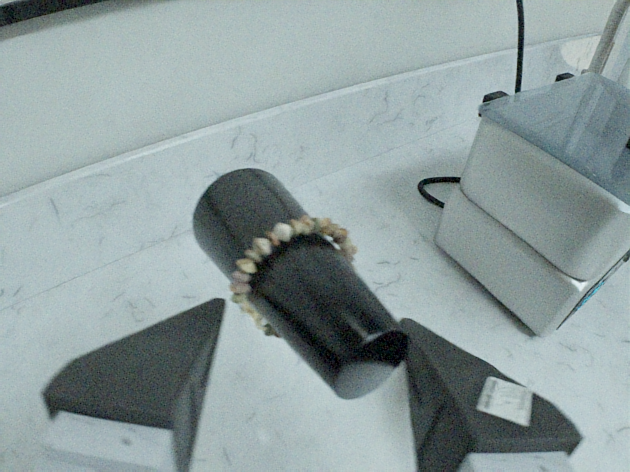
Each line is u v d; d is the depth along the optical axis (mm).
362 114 437
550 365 295
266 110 369
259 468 240
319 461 244
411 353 117
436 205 433
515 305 313
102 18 243
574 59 678
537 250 278
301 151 417
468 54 498
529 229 277
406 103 469
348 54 386
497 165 282
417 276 359
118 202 325
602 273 258
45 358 285
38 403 259
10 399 258
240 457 244
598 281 271
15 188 273
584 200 232
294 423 262
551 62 629
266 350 302
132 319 316
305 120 394
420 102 484
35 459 231
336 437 256
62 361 285
